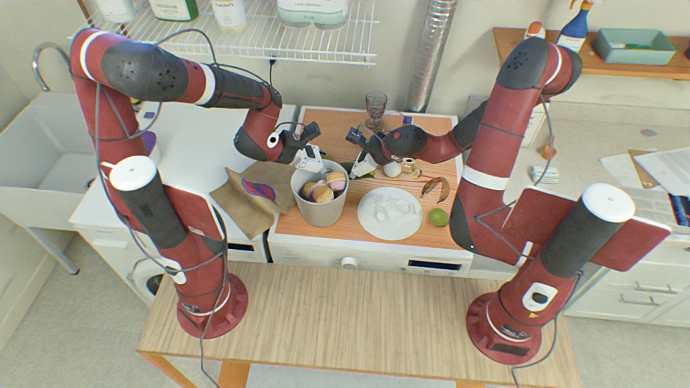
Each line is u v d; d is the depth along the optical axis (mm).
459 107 1853
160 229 834
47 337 2116
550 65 869
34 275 2241
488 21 1530
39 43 1833
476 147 944
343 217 1409
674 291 1704
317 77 1811
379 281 1260
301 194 1392
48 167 2102
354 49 1683
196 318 1116
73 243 2481
